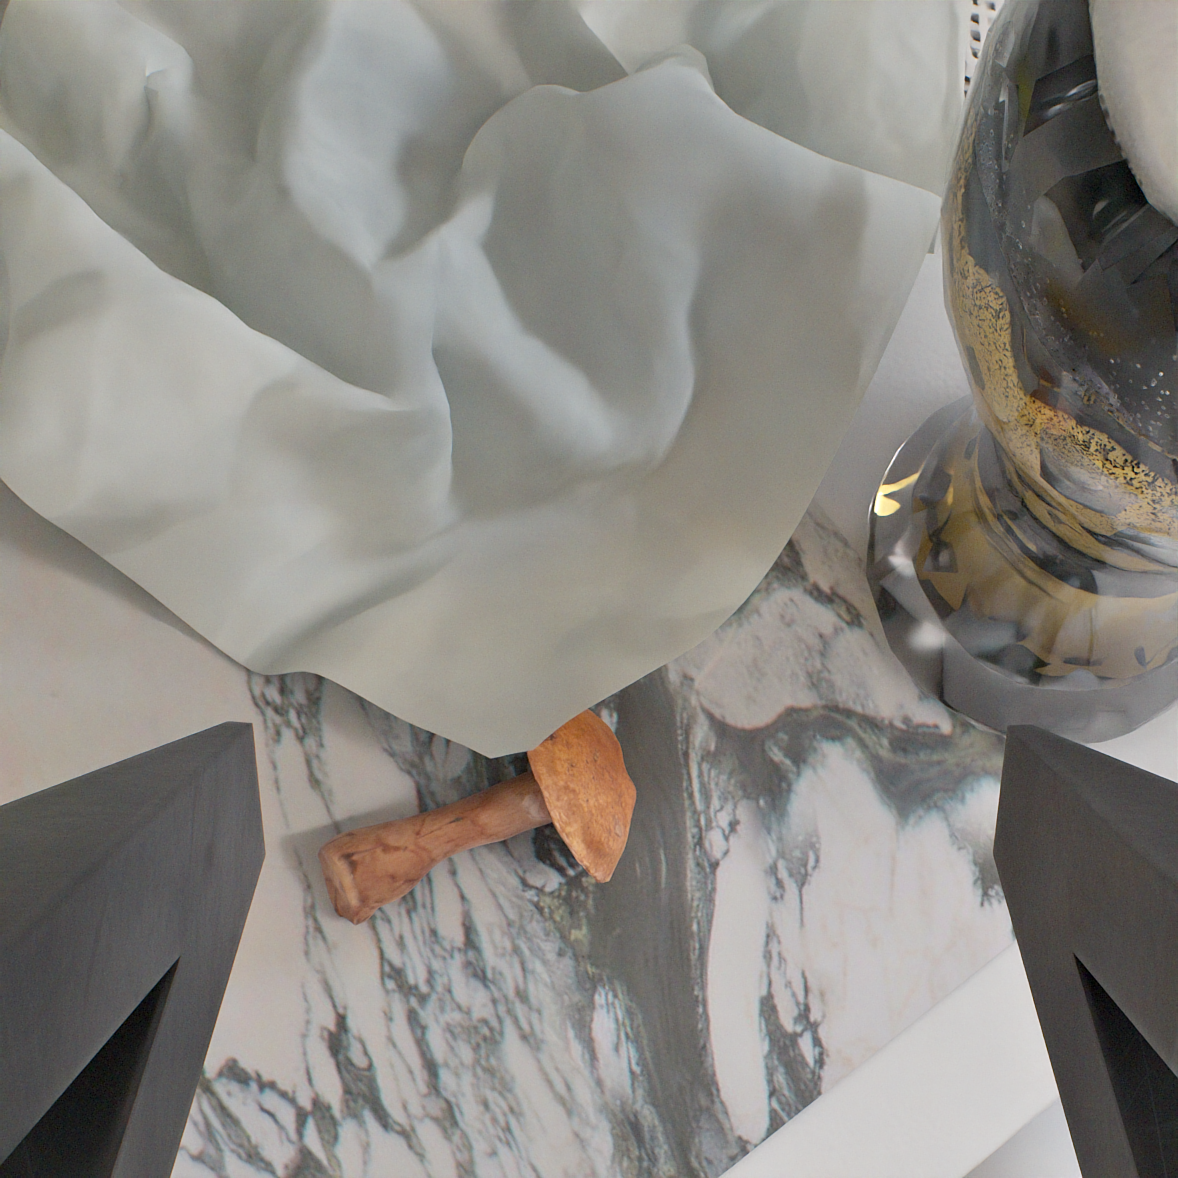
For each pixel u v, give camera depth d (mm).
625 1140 428
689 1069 432
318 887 428
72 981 110
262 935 425
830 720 448
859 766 447
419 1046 425
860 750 447
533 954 431
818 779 445
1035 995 142
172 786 126
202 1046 134
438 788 434
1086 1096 132
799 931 439
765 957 437
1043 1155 490
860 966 440
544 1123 426
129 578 433
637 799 439
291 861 428
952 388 465
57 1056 108
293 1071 421
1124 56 238
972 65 475
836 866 443
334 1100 421
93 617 431
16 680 427
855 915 441
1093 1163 131
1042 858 138
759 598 450
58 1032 108
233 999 422
